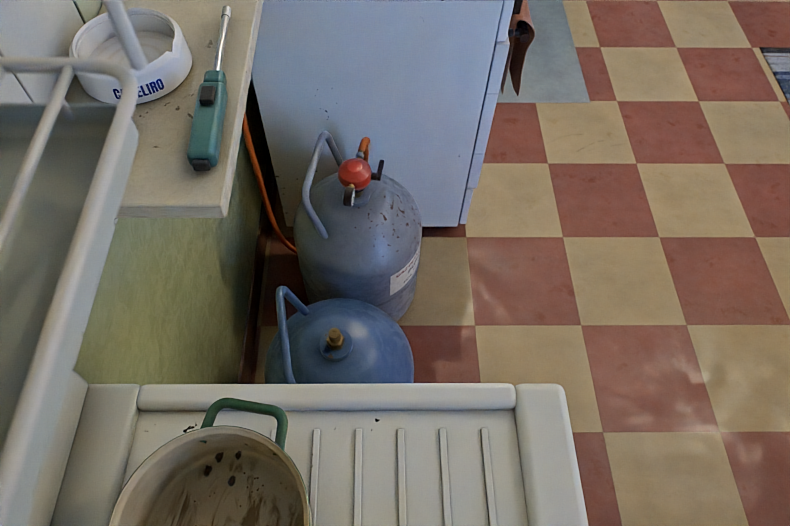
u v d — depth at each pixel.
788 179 1.919
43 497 0.541
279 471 0.592
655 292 1.687
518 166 1.935
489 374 1.548
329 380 1.039
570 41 2.278
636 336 1.612
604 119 2.056
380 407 0.628
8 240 0.239
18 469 0.164
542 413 0.622
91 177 0.257
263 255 1.711
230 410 0.629
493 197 1.865
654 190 1.888
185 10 0.693
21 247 0.237
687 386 1.537
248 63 0.650
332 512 0.578
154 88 0.599
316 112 1.352
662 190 1.888
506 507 0.583
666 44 2.277
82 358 0.677
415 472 0.600
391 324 1.159
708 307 1.662
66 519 0.561
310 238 1.261
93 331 0.703
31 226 0.242
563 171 1.926
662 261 1.743
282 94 1.305
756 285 1.703
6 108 0.261
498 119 2.050
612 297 1.676
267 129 1.398
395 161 1.499
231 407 0.568
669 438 1.464
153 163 0.566
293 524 0.566
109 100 0.600
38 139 0.229
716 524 1.359
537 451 0.600
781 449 1.452
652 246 1.772
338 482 0.594
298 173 1.536
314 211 1.166
